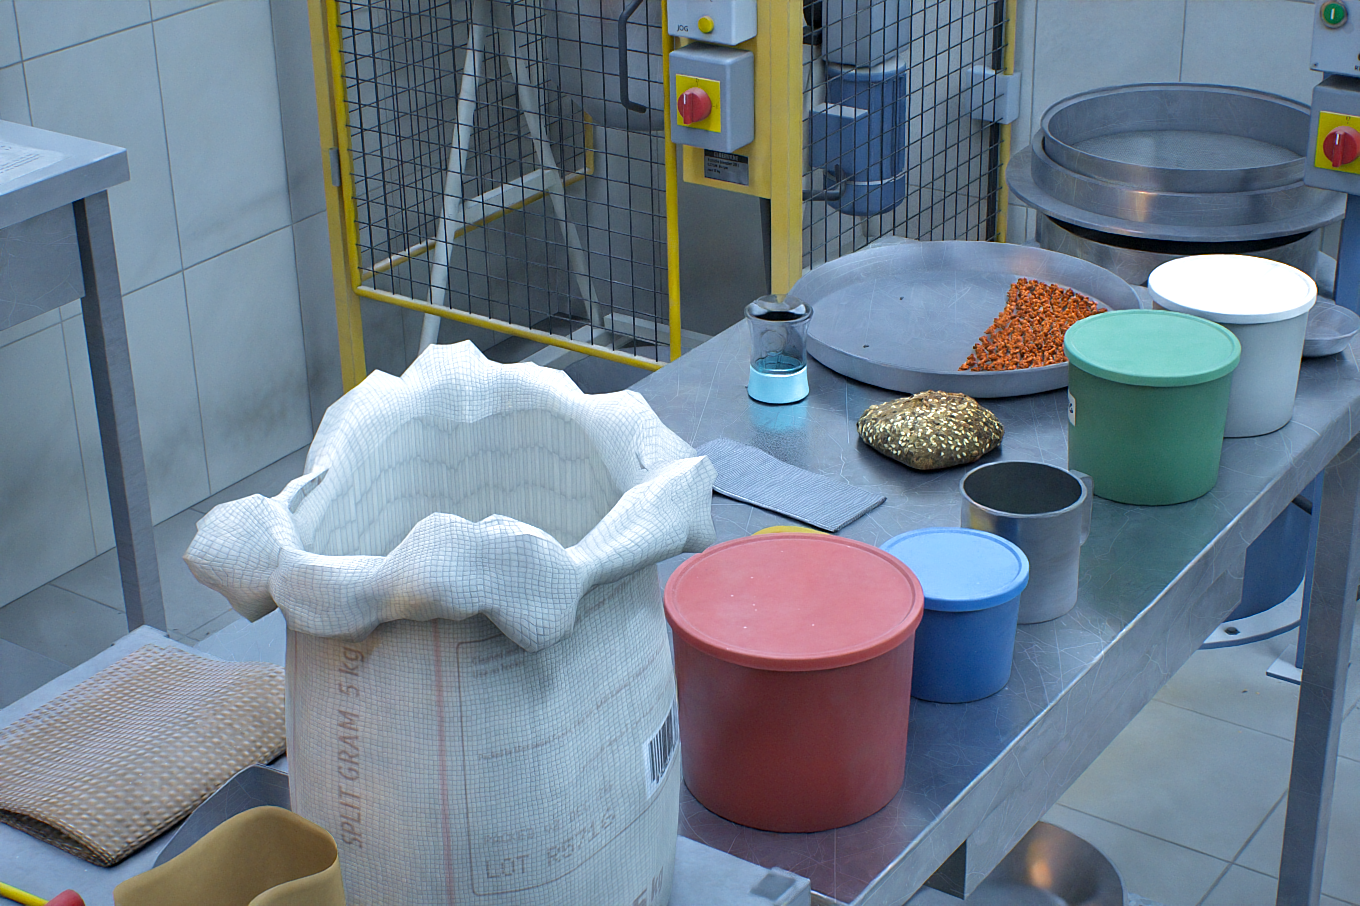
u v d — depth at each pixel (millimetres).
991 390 1961
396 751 1089
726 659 1348
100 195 2619
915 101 3820
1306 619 3147
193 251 3605
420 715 1079
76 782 1361
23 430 3398
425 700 1076
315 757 1115
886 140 3427
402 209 3594
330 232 3704
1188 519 1760
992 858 1635
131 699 1468
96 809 1337
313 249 3836
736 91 3080
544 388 1205
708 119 3099
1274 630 3275
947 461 1837
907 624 1366
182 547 3606
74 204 2615
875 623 1371
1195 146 3324
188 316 3629
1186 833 2849
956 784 1441
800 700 1351
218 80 3564
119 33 3375
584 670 1110
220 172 3614
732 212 4129
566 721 1101
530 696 1085
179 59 3486
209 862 1019
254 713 1422
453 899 1113
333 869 995
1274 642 3263
